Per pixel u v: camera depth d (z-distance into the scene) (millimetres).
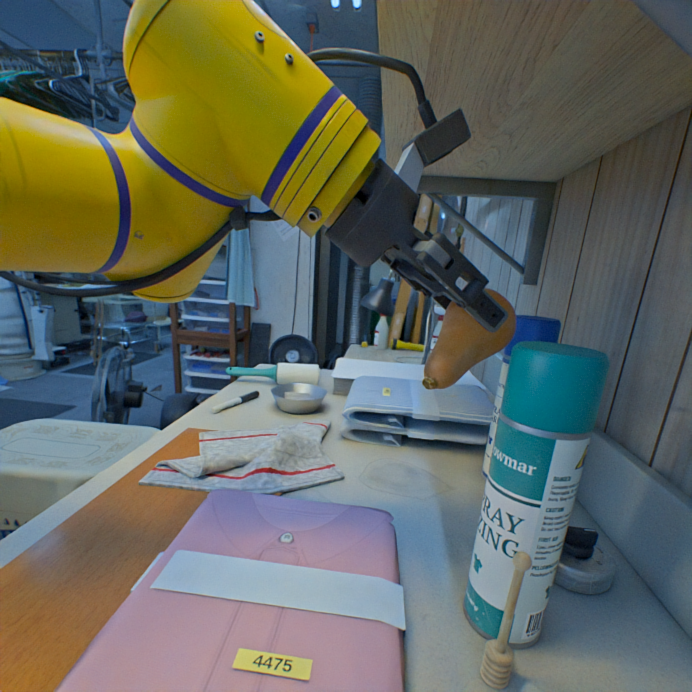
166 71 259
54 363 4058
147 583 314
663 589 384
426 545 444
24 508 1464
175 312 2525
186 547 356
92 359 4527
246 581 323
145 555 395
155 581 316
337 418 802
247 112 267
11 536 412
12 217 225
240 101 264
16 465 1459
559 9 300
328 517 421
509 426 293
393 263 372
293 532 390
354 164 289
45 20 2439
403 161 327
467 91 442
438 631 338
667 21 189
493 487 313
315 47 2513
